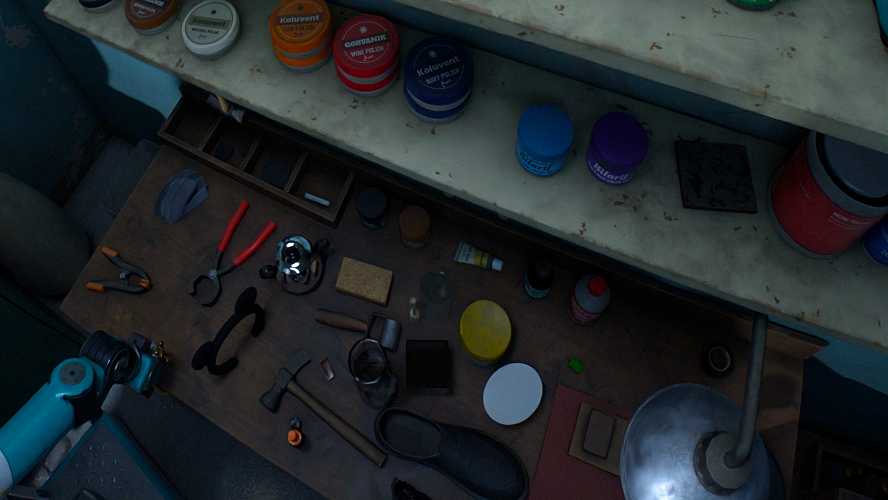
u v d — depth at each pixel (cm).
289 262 115.2
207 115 152.1
